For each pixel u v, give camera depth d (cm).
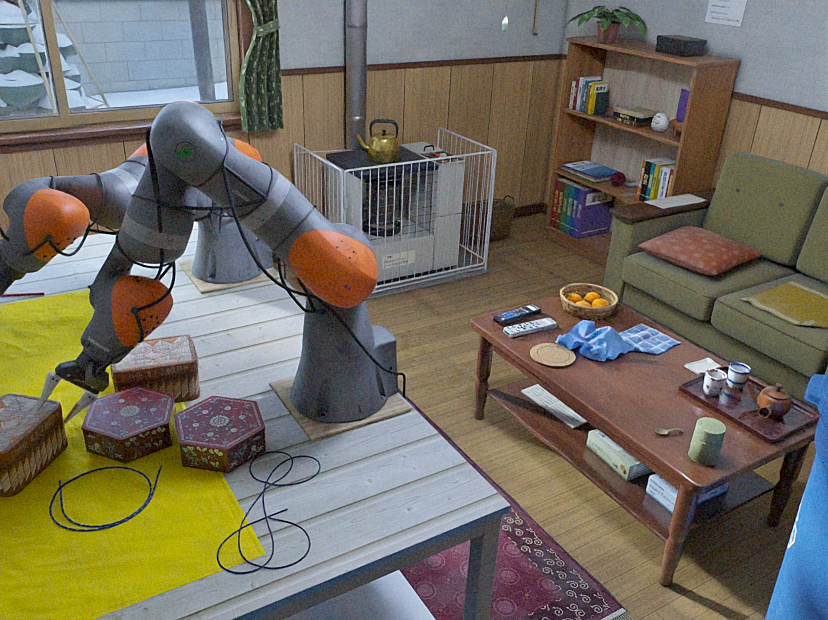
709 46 385.8
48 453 157.3
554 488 264.3
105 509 147.0
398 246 399.4
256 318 220.8
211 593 129.7
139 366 173.8
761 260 347.2
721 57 375.3
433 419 298.9
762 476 274.6
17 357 196.2
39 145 341.7
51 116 342.4
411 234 408.1
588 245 449.3
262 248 246.9
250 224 154.0
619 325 282.7
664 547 240.6
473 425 296.3
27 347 200.9
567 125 450.8
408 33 416.7
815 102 344.4
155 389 176.5
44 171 348.7
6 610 124.9
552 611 215.3
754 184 346.5
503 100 470.1
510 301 397.7
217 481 155.6
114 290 155.5
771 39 356.3
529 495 260.5
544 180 516.8
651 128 404.3
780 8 349.4
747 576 230.9
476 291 407.2
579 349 265.1
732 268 329.4
